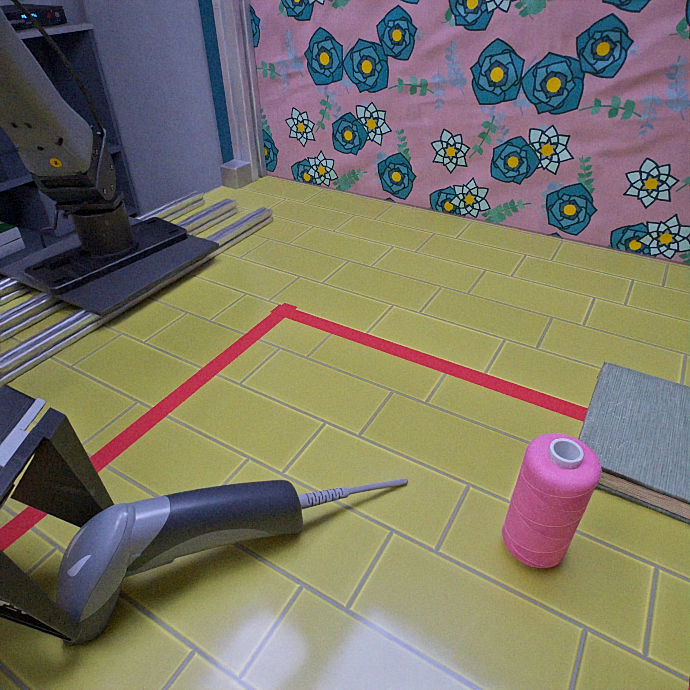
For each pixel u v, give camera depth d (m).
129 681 0.300
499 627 0.321
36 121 0.463
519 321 0.577
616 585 0.341
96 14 2.259
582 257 0.691
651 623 0.322
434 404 0.476
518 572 0.349
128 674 0.303
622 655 0.308
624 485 0.388
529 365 0.518
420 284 0.642
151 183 2.662
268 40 0.807
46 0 2.432
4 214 2.556
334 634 0.319
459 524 0.378
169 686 0.298
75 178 0.537
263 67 0.837
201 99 2.198
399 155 0.795
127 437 0.449
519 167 0.713
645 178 0.642
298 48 0.788
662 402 0.439
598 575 0.346
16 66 0.418
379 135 0.795
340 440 0.443
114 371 0.519
